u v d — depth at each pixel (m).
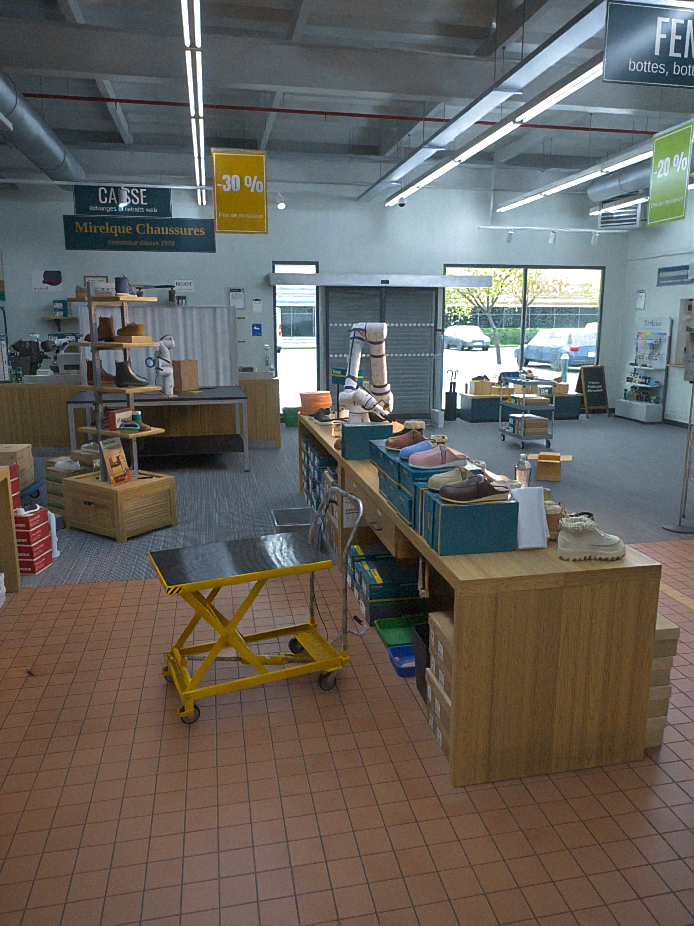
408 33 6.384
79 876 2.067
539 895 1.998
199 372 8.524
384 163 10.620
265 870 2.090
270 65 6.172
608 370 12.267
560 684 2.460
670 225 10.783
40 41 5.776
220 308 8.431
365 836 2.227
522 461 3.332
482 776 2.471
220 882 2.045
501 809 2.349
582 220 11.615
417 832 2.244
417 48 6.825
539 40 6.594
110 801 2.389
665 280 10.948
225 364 8.574
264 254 10.674
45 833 2.240
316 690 3.106
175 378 8.041
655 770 2.553
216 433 8.793
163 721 2.870
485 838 2.218
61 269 10.132
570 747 2.525
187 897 1.992
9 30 5.716
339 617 3.870
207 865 2.109
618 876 2.066
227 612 3.938
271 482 7.102
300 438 6.507
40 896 1.995
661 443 9.347
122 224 10.175
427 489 2.730
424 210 11.042
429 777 2.515
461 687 2.379
